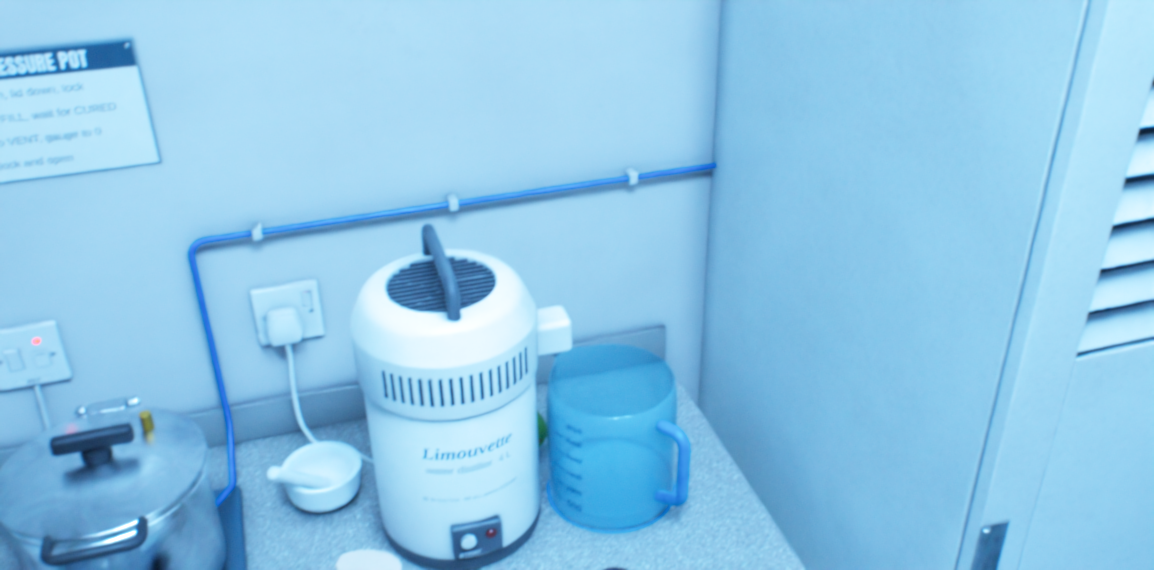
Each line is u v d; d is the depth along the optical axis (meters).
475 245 1.471
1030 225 0.891
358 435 1.509
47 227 1.281
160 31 1.211
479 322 1.136
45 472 1.153
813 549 1.406
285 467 1.374
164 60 1.228
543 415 1.544
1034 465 1.013
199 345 1.419
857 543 1.283
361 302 1.176
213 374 1.446
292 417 1.503
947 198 0.995
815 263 1.268
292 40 1.260
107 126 1.241
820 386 1.309
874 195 1.117
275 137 1.311
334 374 1.504
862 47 1.092
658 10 1.382
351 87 1.309
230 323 1.417
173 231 1.331
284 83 1.282
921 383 1.090
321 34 1.267
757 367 1.484
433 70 1.330
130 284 1.348
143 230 1.319
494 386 1.163
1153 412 1.029
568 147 1.440
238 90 1.270
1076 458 1.028
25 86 1.193
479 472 1.216
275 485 1.421
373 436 1.242
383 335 1.137
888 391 1.155
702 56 1.434
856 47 1.103
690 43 1.419
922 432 1.104
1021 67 0.869
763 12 1.290
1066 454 1.020
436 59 1.325
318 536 1.340
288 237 1.381
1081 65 0.808
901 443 1.147
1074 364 0.959
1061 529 1.078
